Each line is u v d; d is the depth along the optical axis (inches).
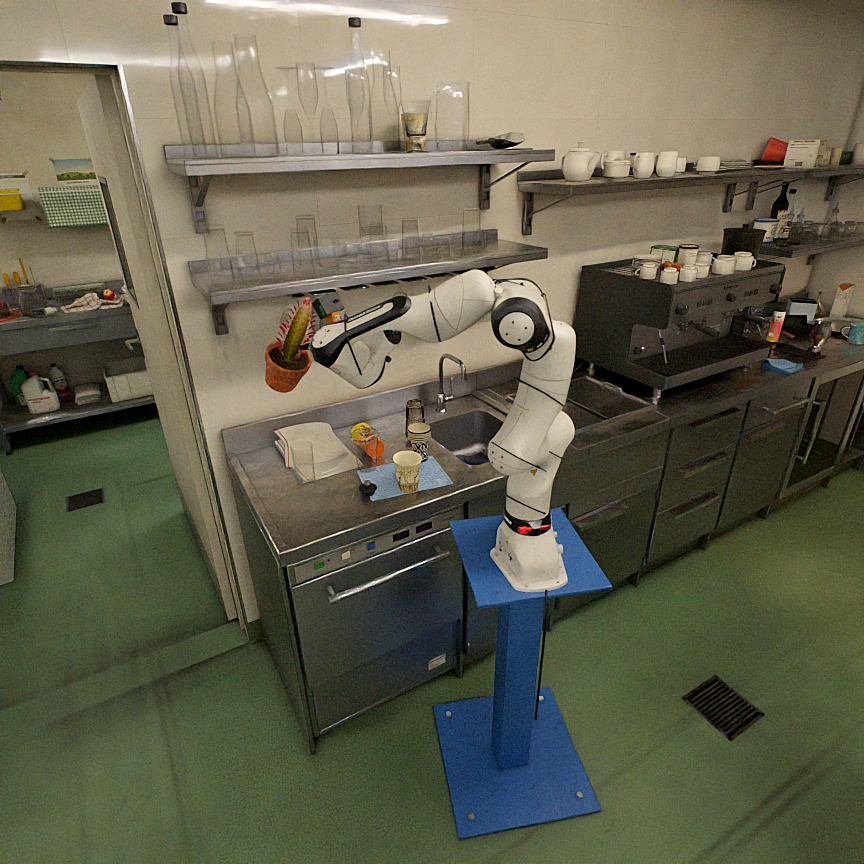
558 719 78.21
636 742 75.51
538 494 53.13
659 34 87.05
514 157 68.52
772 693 81.74
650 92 90.46
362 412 85.16
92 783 72.06
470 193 81.22
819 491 128.16
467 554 58.48
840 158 111.38
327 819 67.64
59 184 153.03
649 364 91.50
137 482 137.79
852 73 114.24
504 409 87.84
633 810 67.83
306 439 78.10
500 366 95.55
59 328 145.10
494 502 72.53
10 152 145.50
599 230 96.28
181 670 87.50
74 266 161.92
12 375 158.07
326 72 65.73
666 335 95.32
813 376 101.66
